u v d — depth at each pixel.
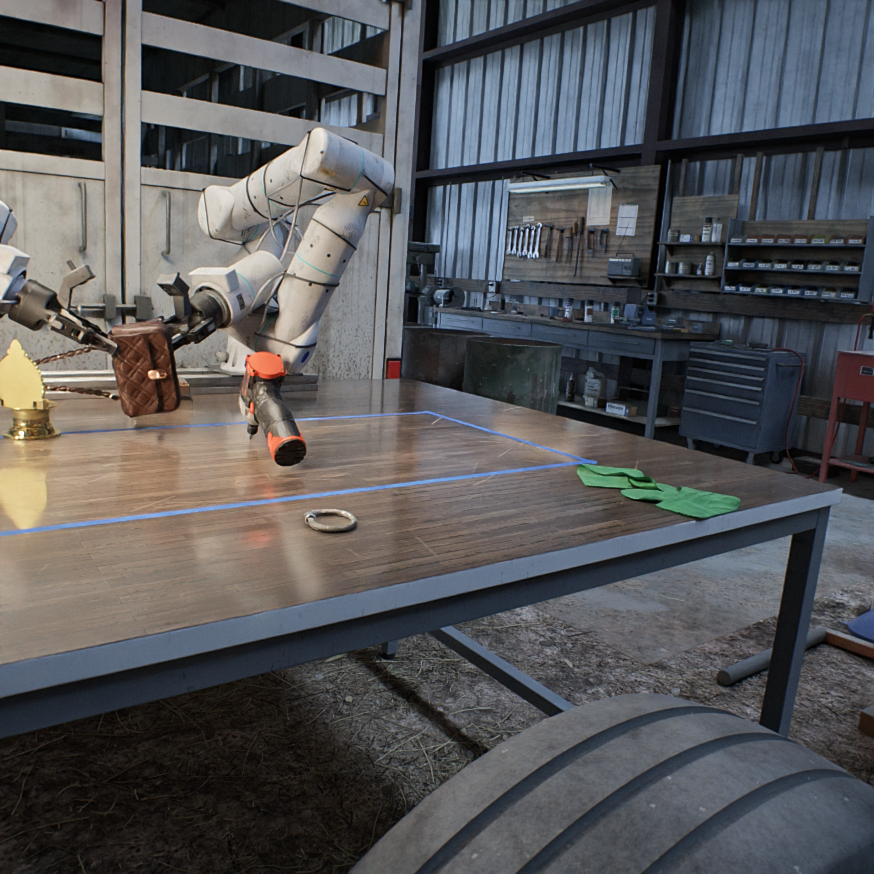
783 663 1.302
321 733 1.976
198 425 1.405
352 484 1.077
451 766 1.875
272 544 0.819
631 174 6.731
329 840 1.595
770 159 5.932
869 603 3.082
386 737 1.978
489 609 0.831
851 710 2.241
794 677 1.308
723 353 5.522
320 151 1.417
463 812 0.573
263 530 0.861
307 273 1.537
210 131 2.353
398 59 2.670
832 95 5.474
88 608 0.637
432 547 0.843
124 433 1.300
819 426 5.740
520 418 1.707
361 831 1.629
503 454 1.331
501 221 8.478
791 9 5.690
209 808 1.664
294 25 3.350
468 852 0.538
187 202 2.356
